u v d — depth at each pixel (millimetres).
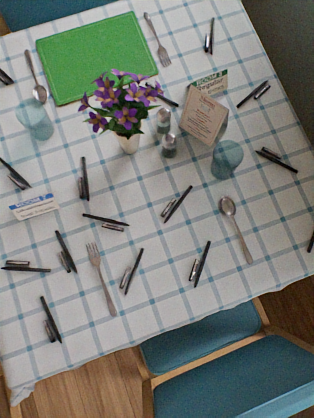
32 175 968
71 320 888
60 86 1018
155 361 1139
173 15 1079
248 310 1174
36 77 1030
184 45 1057
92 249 926
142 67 1033
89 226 939
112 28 1060
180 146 989
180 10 1083
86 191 948
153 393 986
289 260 924
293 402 709
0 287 904
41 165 974
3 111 1007
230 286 909
